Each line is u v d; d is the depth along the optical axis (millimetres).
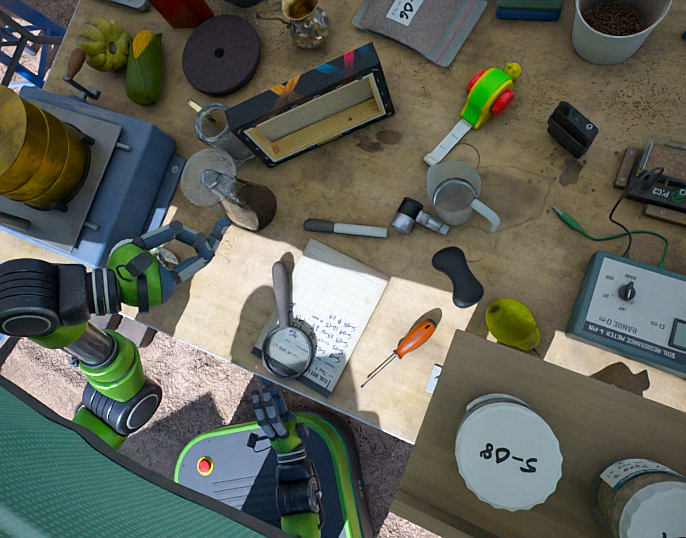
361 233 807
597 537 420
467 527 428
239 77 892
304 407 1618
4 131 734
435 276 782
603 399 433
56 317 602
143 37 925
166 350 1767
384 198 820
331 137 838
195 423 1701
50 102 906
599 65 767
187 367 1738
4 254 993
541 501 340
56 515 385
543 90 782
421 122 823
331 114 839
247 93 911
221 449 1392
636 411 426
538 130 775
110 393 816
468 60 819
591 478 427
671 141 714
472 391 460
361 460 1551
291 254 845
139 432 1747
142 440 1740
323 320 809
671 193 695
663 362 627
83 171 842
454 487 452
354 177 837
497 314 682
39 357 1892
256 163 886
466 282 763
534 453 344
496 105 751
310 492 1012
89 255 838
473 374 462
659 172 644
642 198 708
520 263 754
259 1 927
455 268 770
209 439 1405
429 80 830
